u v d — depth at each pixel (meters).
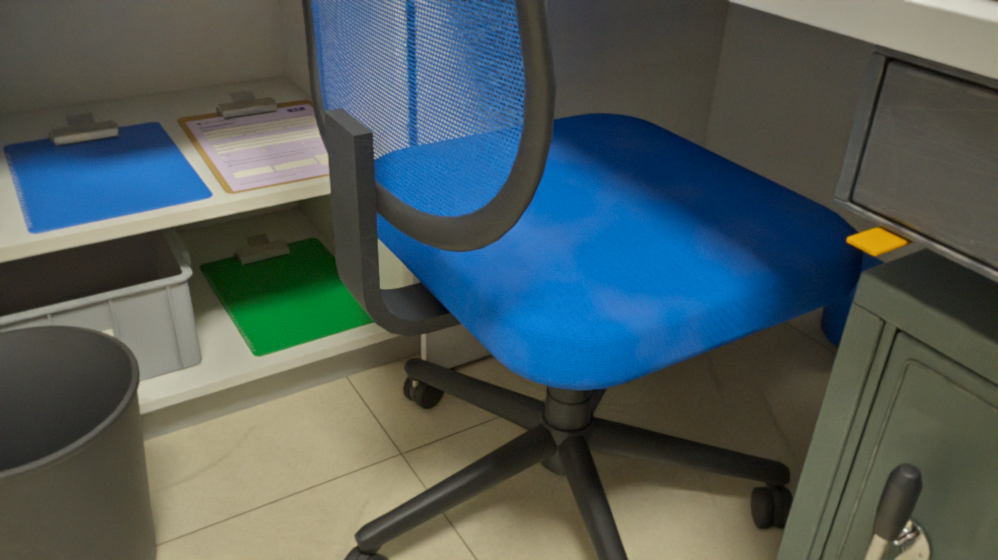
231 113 1.373
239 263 1.520
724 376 1.439
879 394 0.698
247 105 1.391
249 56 1.539
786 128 1.327
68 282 1.360
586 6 1.222
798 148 1.316
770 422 1.337
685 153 1.040
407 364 1.301
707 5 1.345
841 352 0.719
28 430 1.050
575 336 0.712
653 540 1.120
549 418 1.091
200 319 1.365
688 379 1.429
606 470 1.232
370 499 1.169
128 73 1.444
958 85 0.505
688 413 1.351
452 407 1.346
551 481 1.210
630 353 0.725
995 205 0.503
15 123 1.337
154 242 1.399
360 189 0.744
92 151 1.241
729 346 1.517
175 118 1.377
